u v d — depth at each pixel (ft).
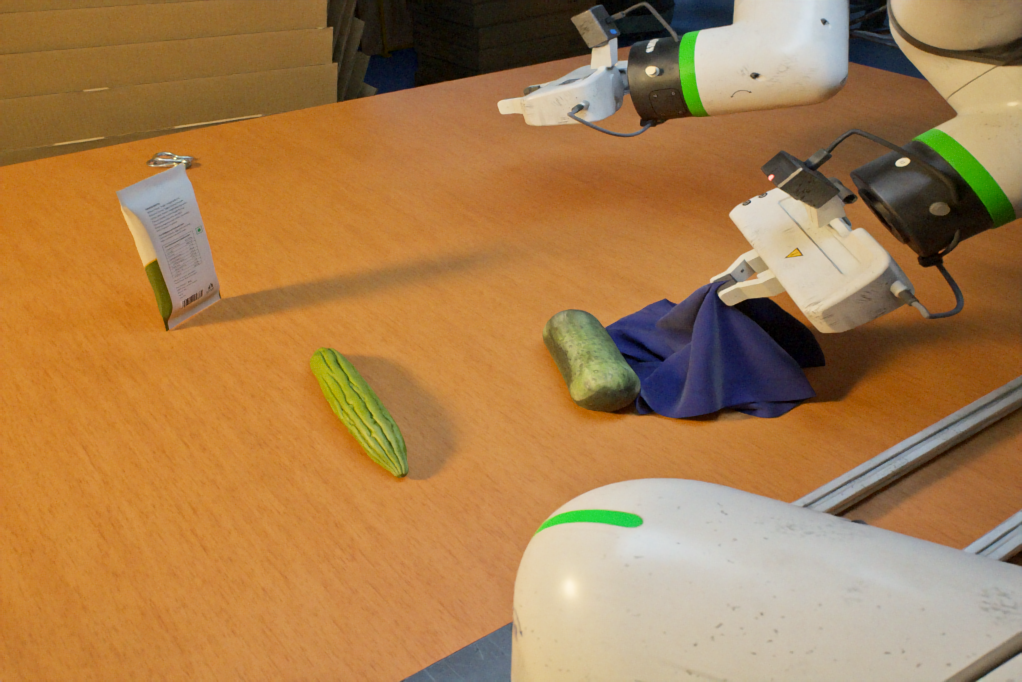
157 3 4.228
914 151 2.102
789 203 2.420
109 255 3.204
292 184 3.743
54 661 1.749
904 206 2.069
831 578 0.903
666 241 3.281
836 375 2.557
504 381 2.539
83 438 2.330
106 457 2.266
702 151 4.045
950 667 0.823
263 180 3.781
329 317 2.838
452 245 3.261
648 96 2.884
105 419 2.398
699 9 17.418
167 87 4.500
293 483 2.181
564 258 3.171
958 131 2.054
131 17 4.222
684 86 2.814
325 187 3.715
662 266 3.118
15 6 3.994
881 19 16.065
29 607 1.861
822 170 3.850
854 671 0.833
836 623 0.863
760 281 2.270
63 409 2.436
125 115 4.519
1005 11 1.702
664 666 0.875
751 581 0.904
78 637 1.797
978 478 2.186
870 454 2.264
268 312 2.865
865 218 3.441
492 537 2.025
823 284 2.092
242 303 2.914
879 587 0.893
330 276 3.066
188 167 3.907
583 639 0.912
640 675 0.880
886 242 3.267
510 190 3.681
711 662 0.864
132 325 2.801
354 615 1.841
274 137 4.219
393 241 3.290
